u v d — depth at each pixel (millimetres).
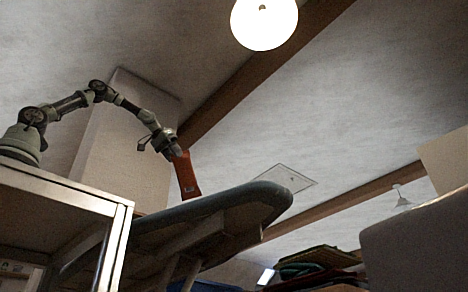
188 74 2340
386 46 2160
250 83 2245
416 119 2773
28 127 824
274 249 5501
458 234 278
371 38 2108
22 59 2217
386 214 4373
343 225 4671
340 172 3472
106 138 1903
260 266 6250
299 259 889
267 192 599
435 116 2744
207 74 2342
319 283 835
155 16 1965
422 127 2862
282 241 5186
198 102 2577
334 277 791
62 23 1997
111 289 594
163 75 2345
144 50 2166
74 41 2104
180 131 2764
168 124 2322
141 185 1906
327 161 3294
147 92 2339
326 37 2098
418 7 1935
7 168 566
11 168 575
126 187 1831
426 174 3278
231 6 1918
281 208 656
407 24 2027
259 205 637
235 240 757
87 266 961
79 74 2330
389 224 342
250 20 1602
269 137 2958
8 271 3795
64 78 2359
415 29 2057
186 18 1978
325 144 3055
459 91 2507
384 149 3131
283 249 5505
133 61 2240
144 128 2146
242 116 2719
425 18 1995
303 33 1922
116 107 2072
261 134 2921
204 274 5701
